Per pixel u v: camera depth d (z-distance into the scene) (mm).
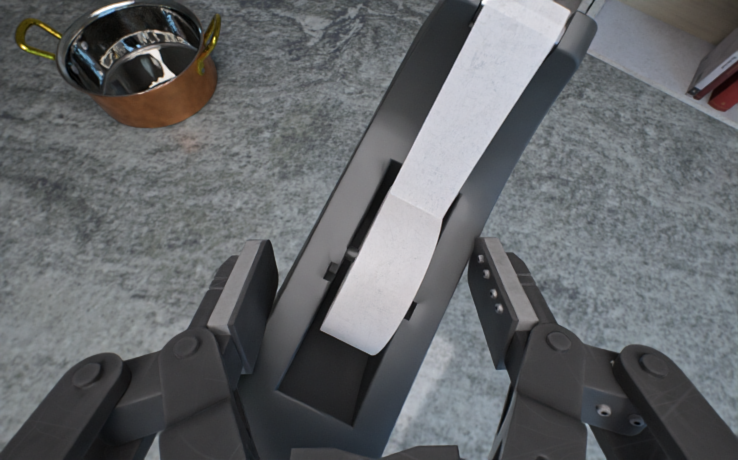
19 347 387
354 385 124
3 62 544
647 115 559
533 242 463
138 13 518
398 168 123
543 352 78
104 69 531
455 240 118
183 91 478
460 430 374
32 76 536
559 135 535
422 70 104
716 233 480
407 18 623
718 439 63
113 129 504
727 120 725
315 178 487
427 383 390
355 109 538
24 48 435
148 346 393
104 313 405
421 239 99
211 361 76
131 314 405
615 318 428
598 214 484
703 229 482
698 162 526
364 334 100
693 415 67
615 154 526
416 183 106
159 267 428
